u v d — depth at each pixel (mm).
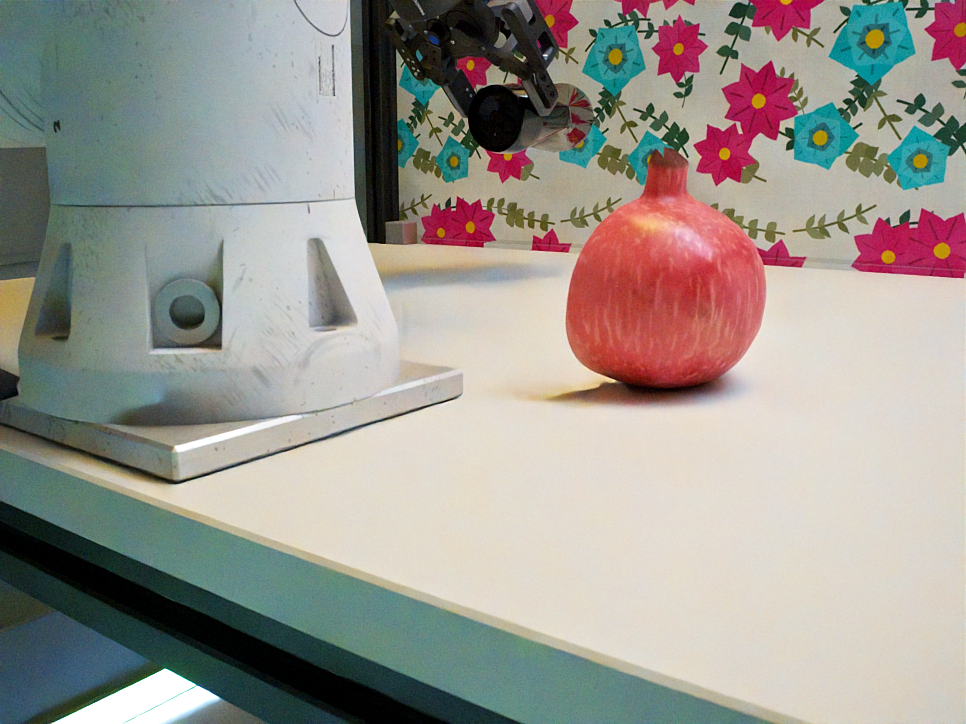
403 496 285
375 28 1132
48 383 330
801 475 302
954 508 271
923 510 270
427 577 229
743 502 278
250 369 322
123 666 1570
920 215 828
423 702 240
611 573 231
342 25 354
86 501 307
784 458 319
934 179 816
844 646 194
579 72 1010
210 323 326
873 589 220
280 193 334
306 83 336
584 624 205
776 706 173
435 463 317
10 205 1327
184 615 319
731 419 369
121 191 321
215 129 319
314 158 343
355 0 1819
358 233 372
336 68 351
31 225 1357
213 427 316
